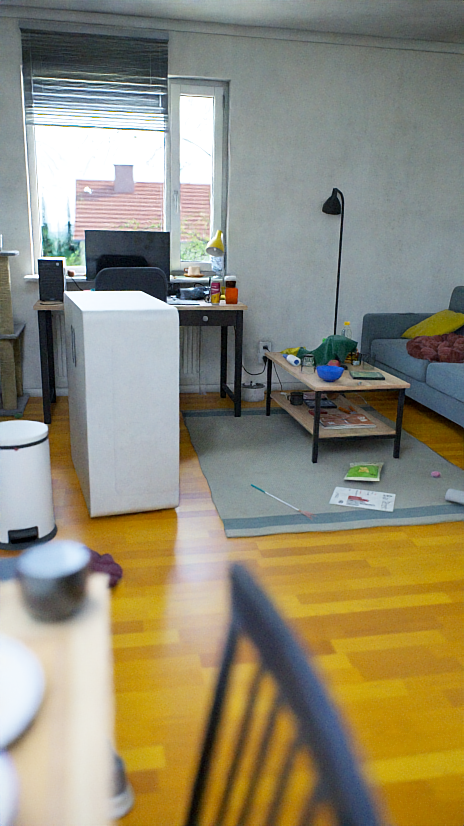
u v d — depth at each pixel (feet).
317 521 9.119
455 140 15.770
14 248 14.497
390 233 16.077
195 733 5.279
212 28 14.050
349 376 11.829
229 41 14.218
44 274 13.121
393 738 5.276
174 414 8.893
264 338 16.172
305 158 15.197
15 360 14.705
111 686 5.795
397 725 5.415
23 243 14.506
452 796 4.746
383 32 14.400
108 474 8.822
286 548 8.374
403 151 15.597
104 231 13.696
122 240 13.814
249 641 2.334
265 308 15.972
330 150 15.259
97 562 7.482
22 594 2.465
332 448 12.216
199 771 2.548
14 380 13.807
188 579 7.584
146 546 8.342
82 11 13.458
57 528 8.778
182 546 8.364
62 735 1.962
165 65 13.982
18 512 8.143
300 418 12.333
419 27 13.991
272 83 14.618
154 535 8.643
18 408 13.997
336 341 12.520
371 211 15.837
